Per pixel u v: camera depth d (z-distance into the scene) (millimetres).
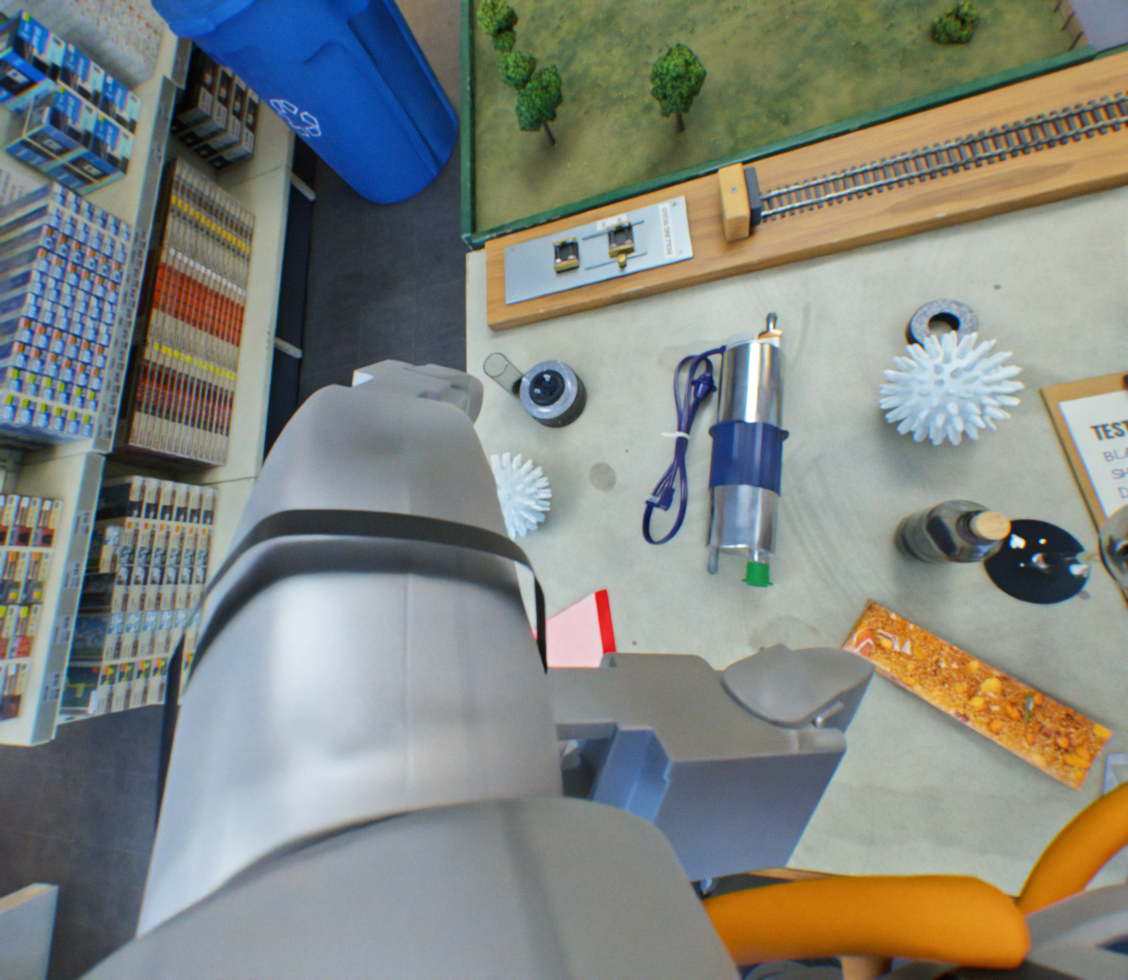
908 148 407
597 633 419
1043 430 350
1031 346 363
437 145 1704
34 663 1093
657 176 502
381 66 1424
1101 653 315
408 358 1647
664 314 467
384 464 67
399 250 1770
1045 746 305
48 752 1816
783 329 427
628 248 459
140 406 1354
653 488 435
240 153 1869
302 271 1872
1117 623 316
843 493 384
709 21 522
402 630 50
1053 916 54
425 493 65
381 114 1509
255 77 1355
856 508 379
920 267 401
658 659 87
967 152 391
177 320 1482
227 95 1799
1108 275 357
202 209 1605
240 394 1621
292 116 1477
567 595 440
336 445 67
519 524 408
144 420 1360
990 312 377
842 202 415
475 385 173
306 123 1491
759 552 350
